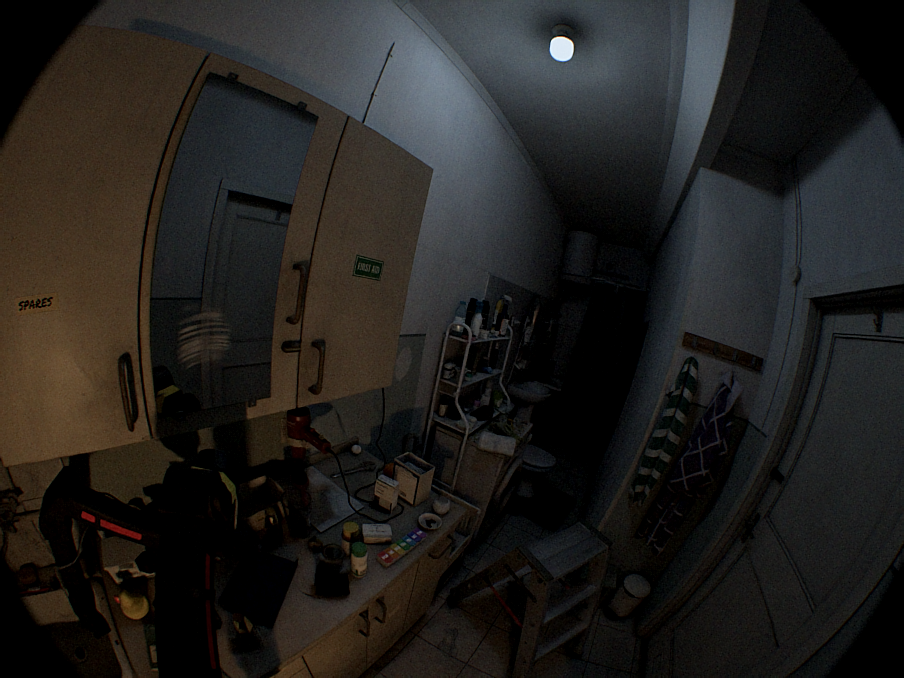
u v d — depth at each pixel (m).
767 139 0.649
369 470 1.141
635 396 2.140
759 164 0.827
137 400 0.266
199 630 0.109
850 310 0.392
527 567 1.118
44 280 0.109
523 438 1.875
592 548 1.003
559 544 1.028
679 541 1.214
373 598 0.582
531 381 3.110
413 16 0.714
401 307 0.753
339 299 0.577
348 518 0.848
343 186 0.493
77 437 0.171
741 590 0.552
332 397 0.629
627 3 0.415
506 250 2.154
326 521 0.797
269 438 0.888
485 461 1.615
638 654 0.870
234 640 0.316
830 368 0.505
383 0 0.583
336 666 0.537
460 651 0.991
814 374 0.602
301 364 0.536
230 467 0.317
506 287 2.317
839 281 0.411
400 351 1.415
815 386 0.583
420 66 0.898
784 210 0.792
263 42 0.407
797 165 0.576
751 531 0.666
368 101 0.799
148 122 0.165
